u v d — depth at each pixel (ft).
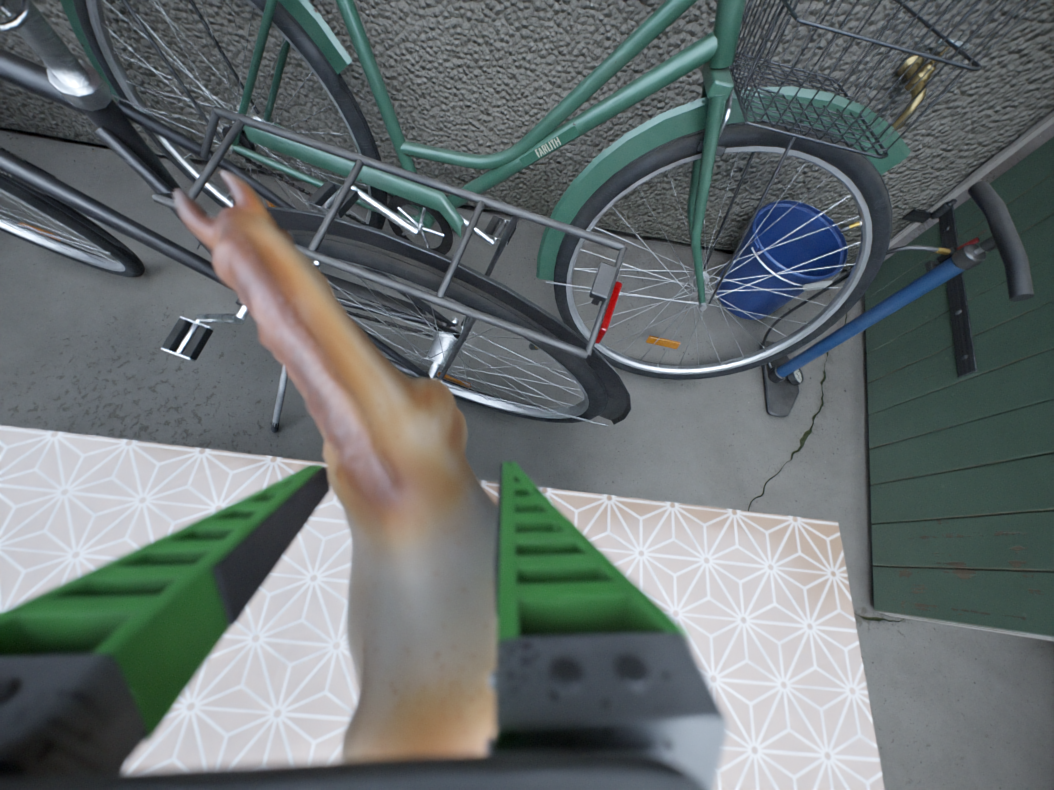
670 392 3.996
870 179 2.249
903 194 3.846
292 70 3.444
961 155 3.459
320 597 0.859
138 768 0.734
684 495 3.641
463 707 0.268
